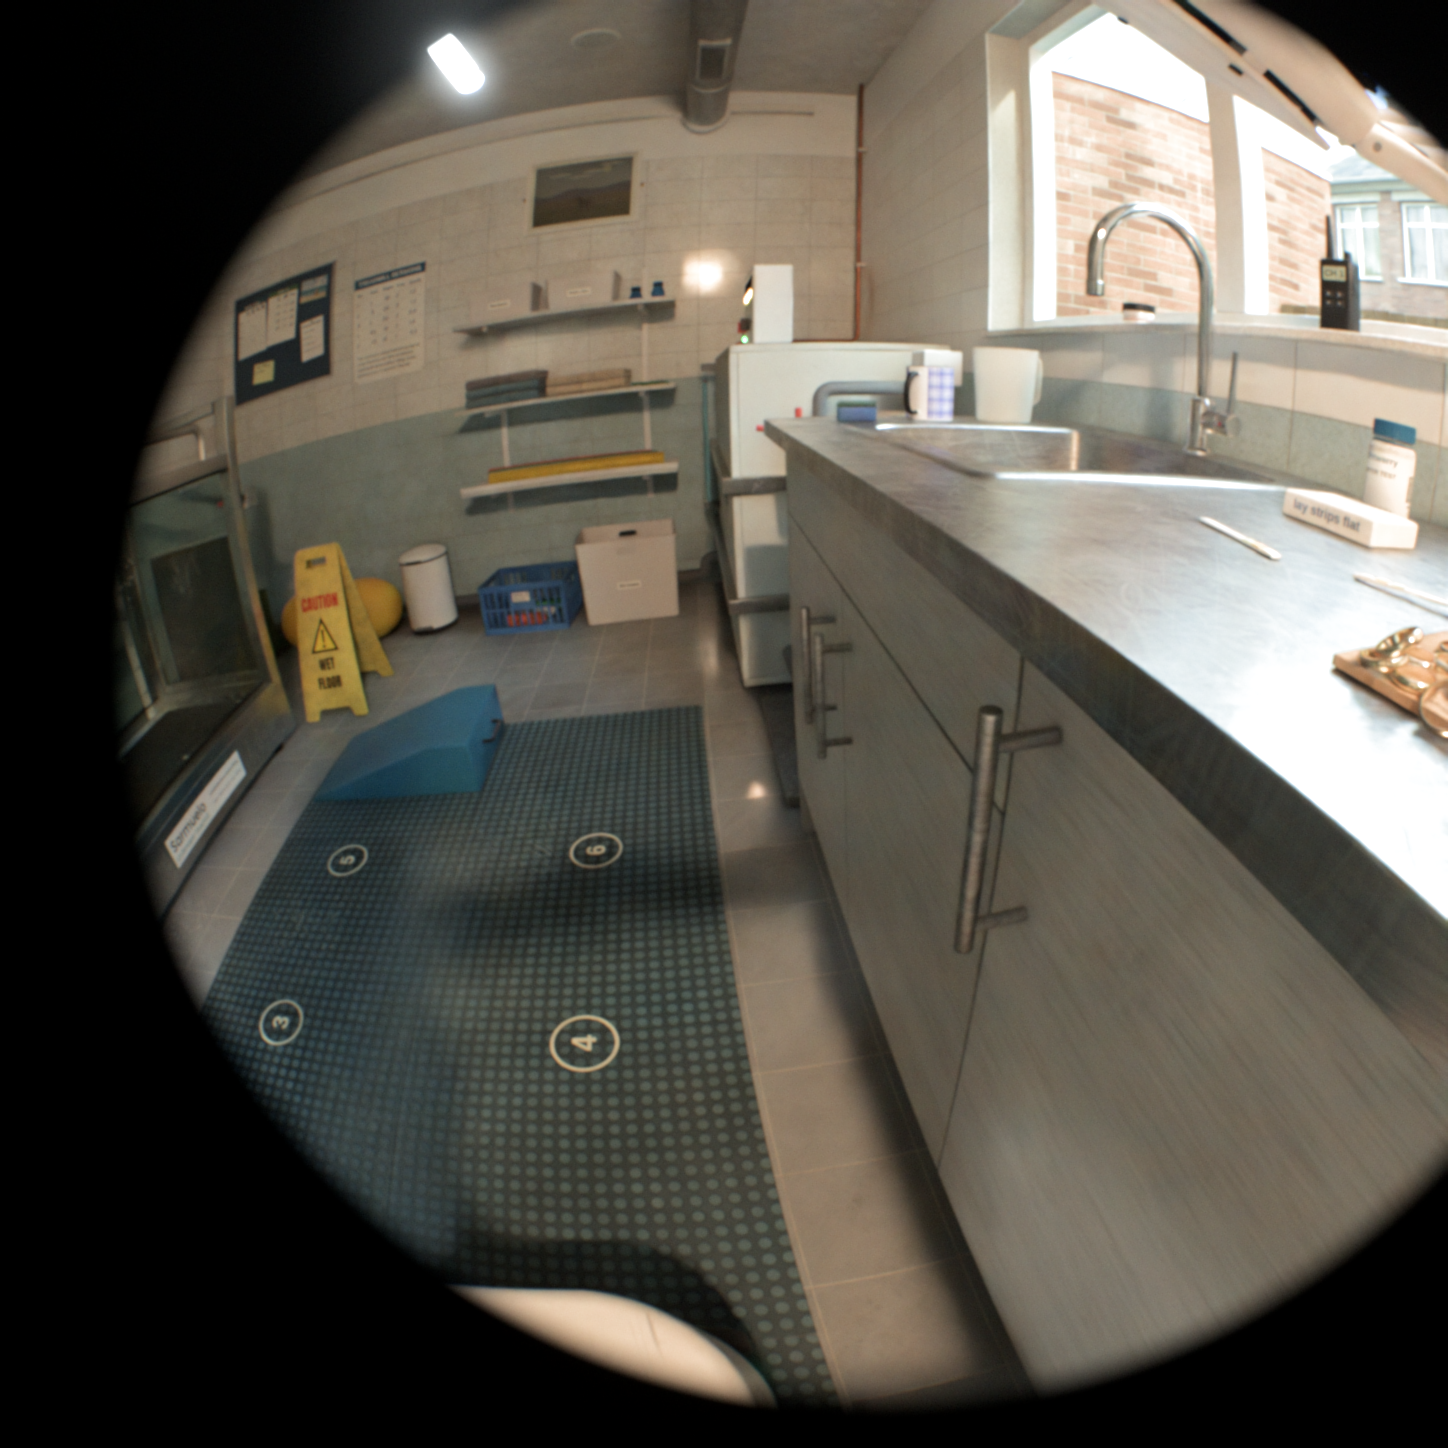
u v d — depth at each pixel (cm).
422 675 225.2
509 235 228.4
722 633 264.6
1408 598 28.7
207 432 193.1
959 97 147.9
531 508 286.1
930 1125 66.9
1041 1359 34.5
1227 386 87.1
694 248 256.9
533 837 144.8
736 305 273.7
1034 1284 37.4
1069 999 33.9
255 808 136.8
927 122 173.6
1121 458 98.4
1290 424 76.5
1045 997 36.9
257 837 125.8
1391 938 10.5
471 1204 60.0
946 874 53.8
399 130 168.4
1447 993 8.7
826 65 201.7
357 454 246.6
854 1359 47.7
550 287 225.5
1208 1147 20.8
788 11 150.4
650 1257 59.7
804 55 190.3
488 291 216.7
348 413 236.7
